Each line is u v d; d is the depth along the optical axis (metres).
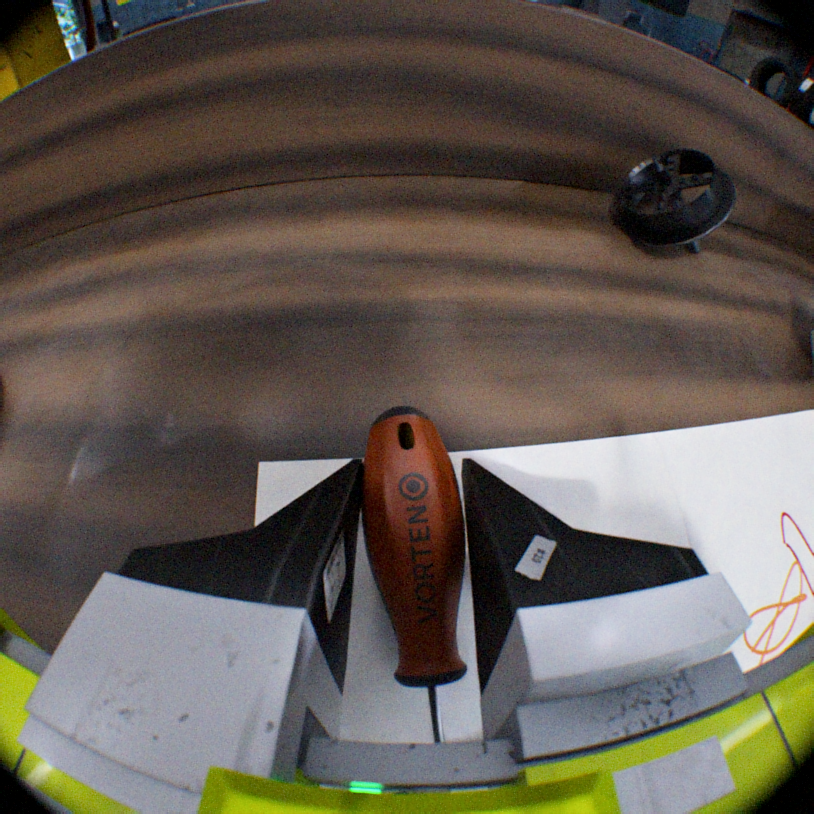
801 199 0.196
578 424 0.130
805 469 0.118
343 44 0.141
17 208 0.169
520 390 0.137
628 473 0.119
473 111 0.180
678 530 0.108
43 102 0.116
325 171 0.211
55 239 0.200
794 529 0.104
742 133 0.162
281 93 0.161
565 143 0.196
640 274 0.179
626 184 0.192
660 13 2.725
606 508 0.113
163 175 0.190
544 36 0.136
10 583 0.086
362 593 0.099
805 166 0.166
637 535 0.108
